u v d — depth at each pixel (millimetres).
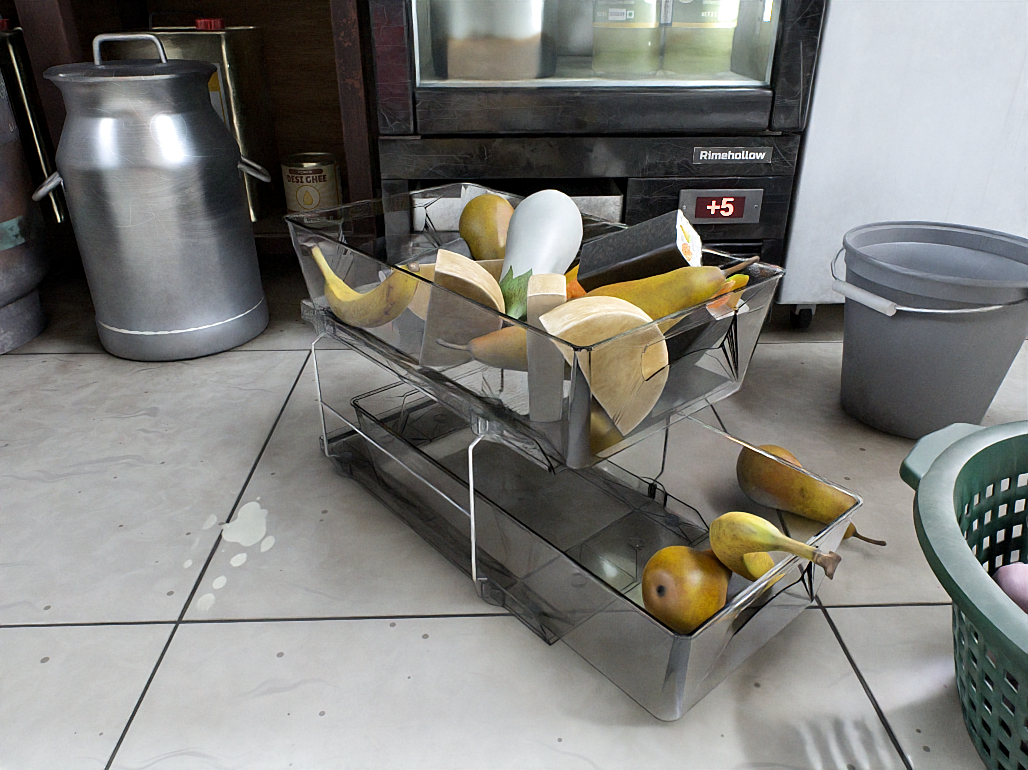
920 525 531
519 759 576
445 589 739
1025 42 1034
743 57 1170
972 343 892
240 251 1211
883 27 1020
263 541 803
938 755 578
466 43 1095
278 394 1099
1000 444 620
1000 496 633
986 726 596
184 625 698
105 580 752
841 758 576
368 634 688
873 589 738
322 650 671
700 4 1069
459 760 575
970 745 585
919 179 1114
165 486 895
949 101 1066
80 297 1450
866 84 1052
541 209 746
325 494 880
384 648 673
